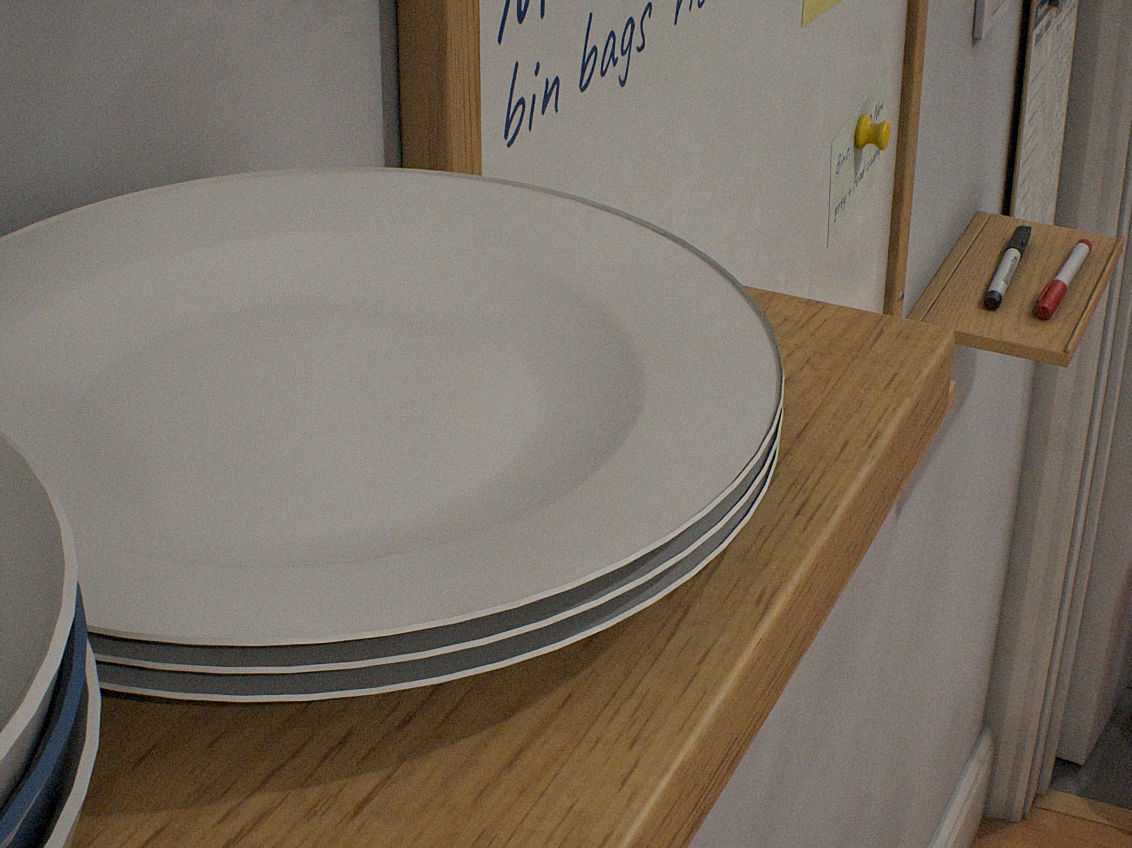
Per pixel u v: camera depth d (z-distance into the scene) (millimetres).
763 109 992
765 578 396
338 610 337
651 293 444
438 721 356
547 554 353
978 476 1907
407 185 491
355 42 629
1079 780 2479
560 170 772
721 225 970
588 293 447
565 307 447
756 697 384
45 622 248
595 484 376
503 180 490
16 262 456
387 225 477
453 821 333
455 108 659
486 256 465
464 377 429
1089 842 2376
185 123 551
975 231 1587
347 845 327
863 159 1192
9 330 432
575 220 474
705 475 374
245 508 384
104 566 351
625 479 377
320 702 360
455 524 377
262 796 337
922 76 1257
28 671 257
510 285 458
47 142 495
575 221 474
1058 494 2173
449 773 344
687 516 361
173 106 544
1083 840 2379
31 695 227
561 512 368
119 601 339
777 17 981
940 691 1988
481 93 693
